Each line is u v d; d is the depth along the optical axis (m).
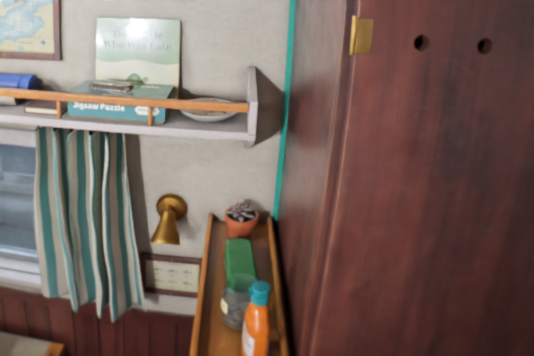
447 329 0.587
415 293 0.581
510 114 0.516
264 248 1.007
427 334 0.592
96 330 1.270
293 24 1.014
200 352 0.697
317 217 0.628
